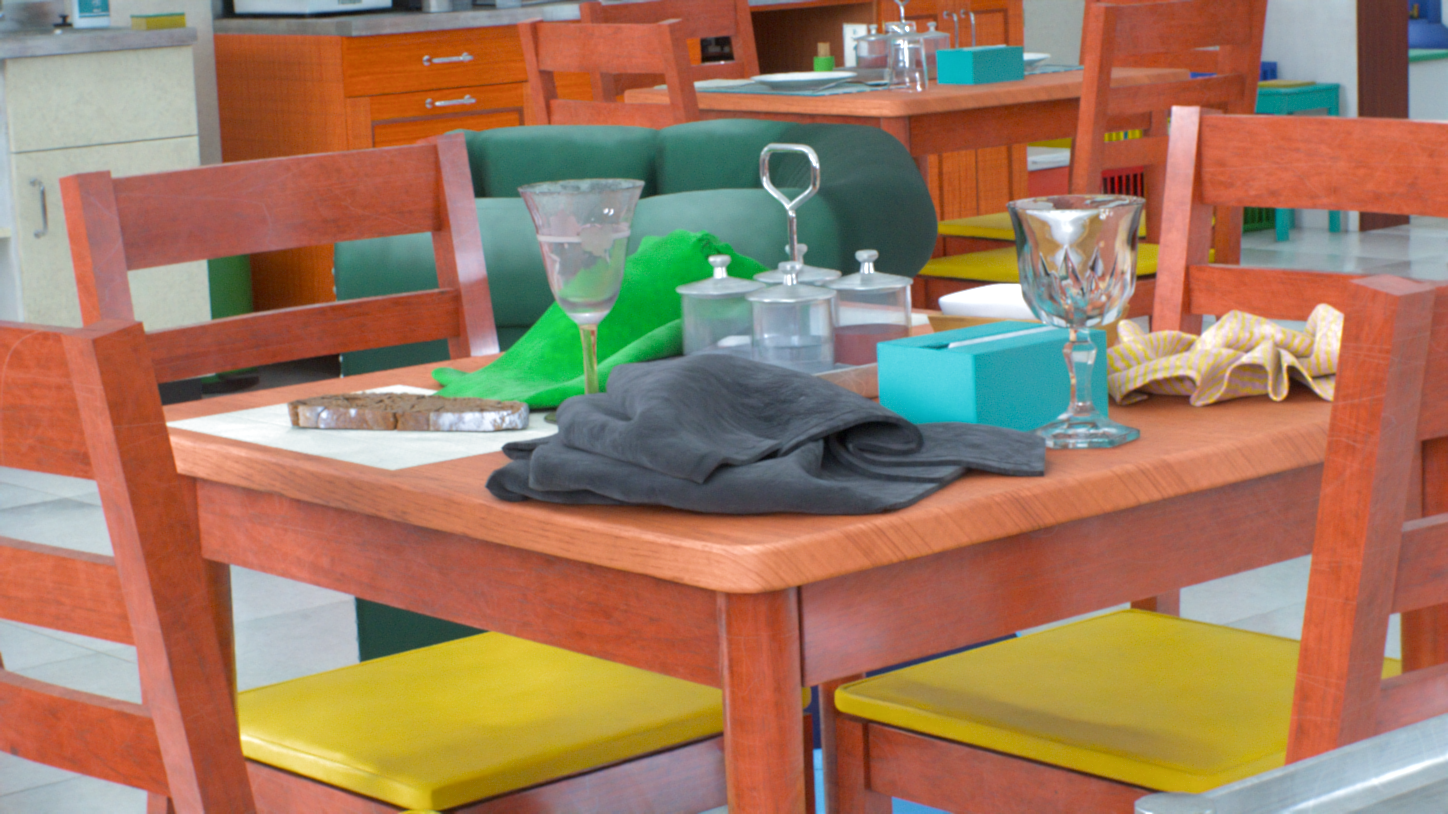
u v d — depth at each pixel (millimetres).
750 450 1885
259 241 2788
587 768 2491
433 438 2171
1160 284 2852
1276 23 9628
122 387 1672
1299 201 2769
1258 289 2788
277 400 2369
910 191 3802
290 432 2221
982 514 1882
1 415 1754
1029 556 1976
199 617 1717
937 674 2646
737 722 1839
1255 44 5336
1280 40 9625
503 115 7447
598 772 2512
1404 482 1652
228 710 1735
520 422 2182
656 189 4691
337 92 7183
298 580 2213
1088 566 2013
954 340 2115
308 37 7243
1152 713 2483
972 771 2532
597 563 1870
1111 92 5143
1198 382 2147
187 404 2369
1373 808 1008
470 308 2896
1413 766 1035
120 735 1785
